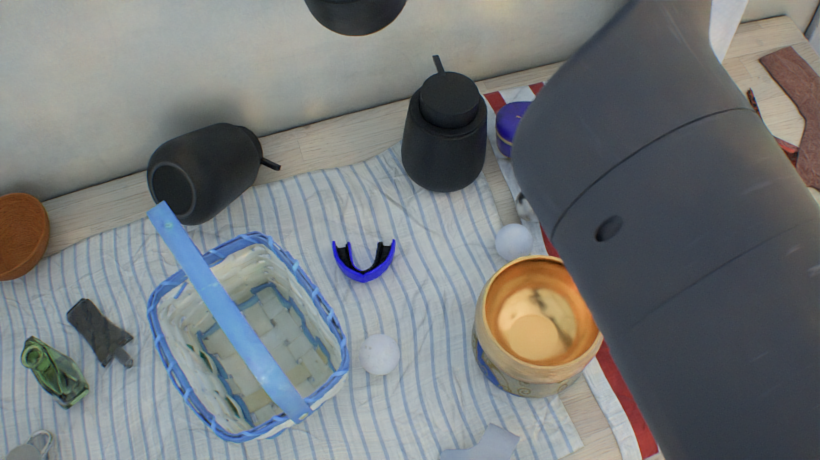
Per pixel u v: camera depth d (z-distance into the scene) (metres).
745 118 0.210
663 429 0.204
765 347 0.179
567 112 0.220
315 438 0.728
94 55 0.725
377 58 0.876
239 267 0.740
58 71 0.724
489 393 0.750
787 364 0.175
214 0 0.722
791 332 0.177
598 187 0.213
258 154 0.862
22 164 0.820
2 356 0.772
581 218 0.219
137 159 0.888
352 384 0.758
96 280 0.823
